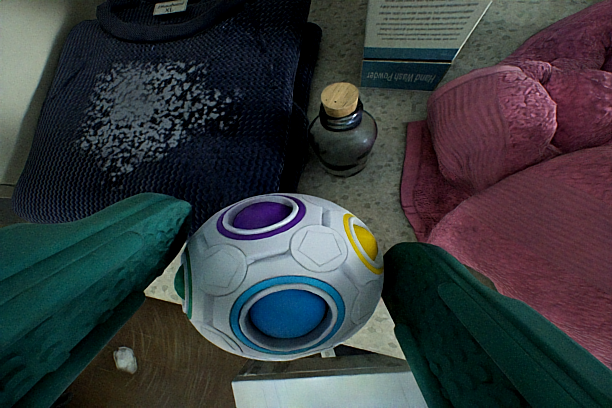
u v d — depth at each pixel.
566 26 0.141
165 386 1.086
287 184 0.149
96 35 0.205
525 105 0.101
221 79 0.160
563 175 0.089
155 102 0.175
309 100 0.198
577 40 0.138
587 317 0.091
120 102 0.184
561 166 0.092
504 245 0.107
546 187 0.092
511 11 0.174
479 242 0.117
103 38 0.202
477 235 0.116
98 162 0.171
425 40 0.132
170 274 0.199
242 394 0.353
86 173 0.170
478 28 0.177
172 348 1.110
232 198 0.138
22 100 0.221
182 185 0.148
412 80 0.167
